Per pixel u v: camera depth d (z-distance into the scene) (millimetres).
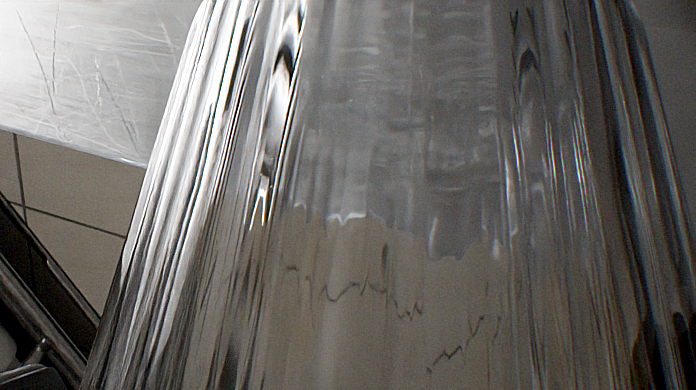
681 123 188
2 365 1619
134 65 246
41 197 1658
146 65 244
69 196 1623
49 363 1743
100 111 260
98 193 1586
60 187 1622
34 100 270
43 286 1789
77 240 1673
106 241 1639
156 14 234
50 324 1660
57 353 1684
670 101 187
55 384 112
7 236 1760
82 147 271
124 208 1576
